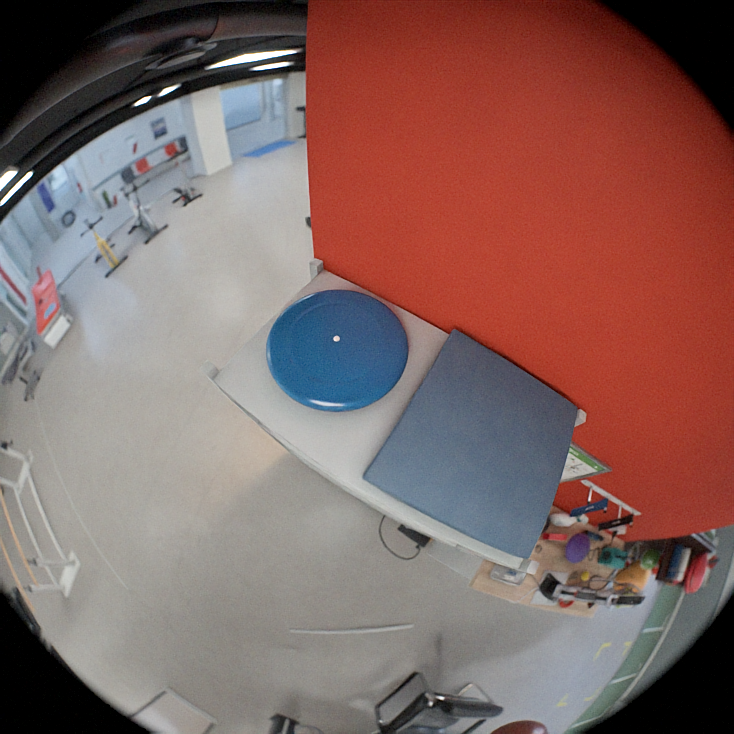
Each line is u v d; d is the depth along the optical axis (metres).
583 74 0.114
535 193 0.328
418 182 0.437
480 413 0.529
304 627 1.386
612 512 0.880
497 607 1.503
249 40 0.990
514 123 0.252
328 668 1.167
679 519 0.521
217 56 1.289
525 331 0.563
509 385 0.565
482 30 0.133
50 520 1.172
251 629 1.300
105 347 2.403
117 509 1.585
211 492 1.876
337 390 0.550
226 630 1.243
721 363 0.206
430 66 0.229
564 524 1.044
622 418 0.520
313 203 0.616
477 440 0.501
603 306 0.386
